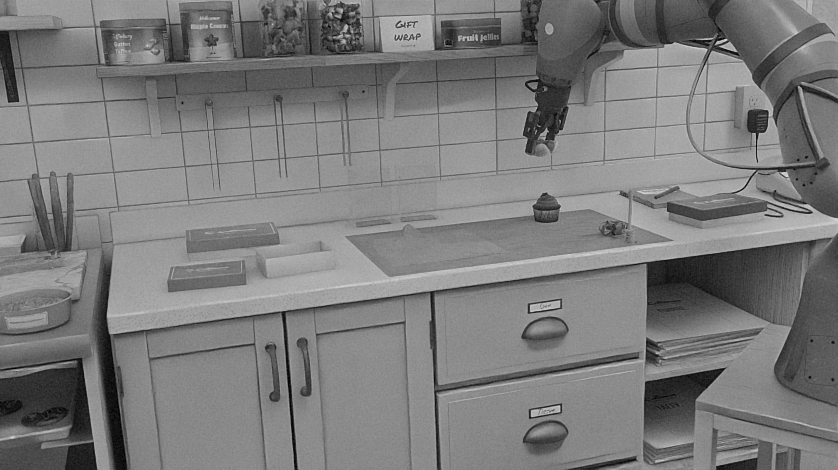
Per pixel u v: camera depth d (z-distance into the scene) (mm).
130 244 1948
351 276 1619
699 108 2350
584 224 1951
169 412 1541
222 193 2009
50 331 1384
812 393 1357
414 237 1826
